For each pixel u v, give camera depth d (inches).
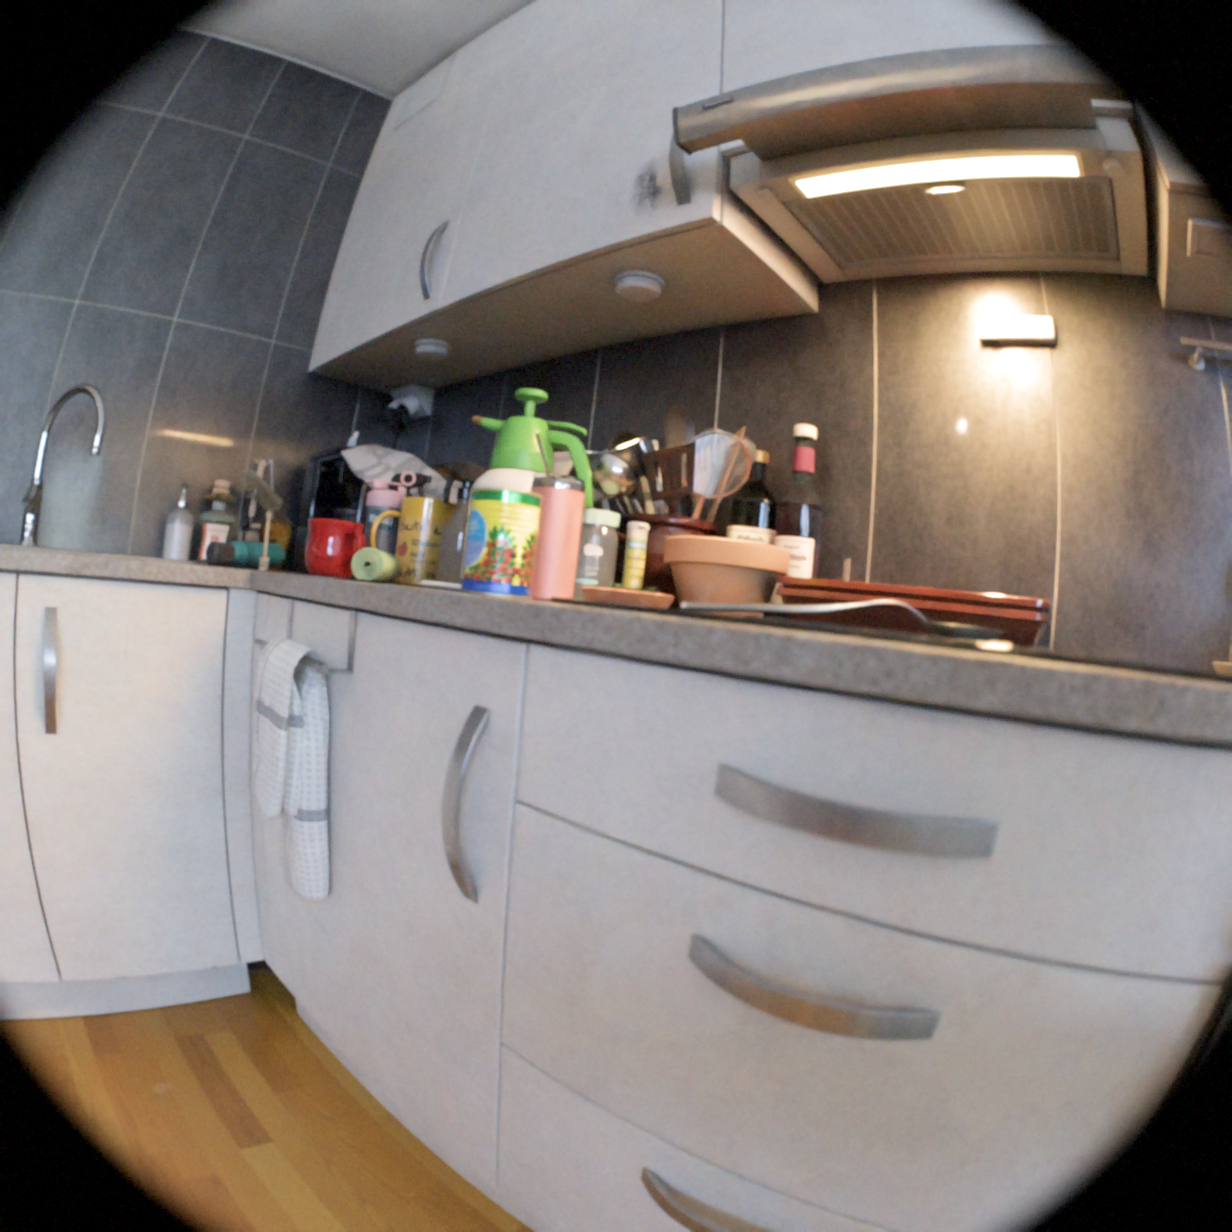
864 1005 14.60
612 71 36.84
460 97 50.48
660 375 49.65
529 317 48.23
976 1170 11.23
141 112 38.61
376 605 28.06
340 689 31.91
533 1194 22.14
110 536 49.11
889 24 23.08
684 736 18.87
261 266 56.24
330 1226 22.03
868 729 15.43
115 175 39.58
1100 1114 9.38
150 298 47.54
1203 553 24.87
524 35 45.21
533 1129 22.19
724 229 32.32
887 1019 13.44
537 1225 25.33
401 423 73.78
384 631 29.26
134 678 34.18
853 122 24.40
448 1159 30.39
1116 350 27.87
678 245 34.94
